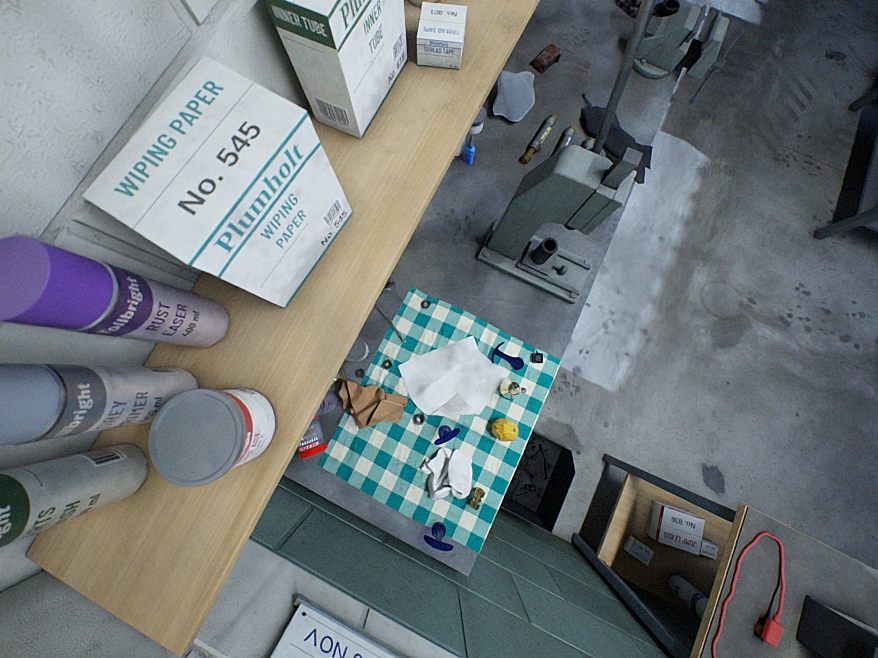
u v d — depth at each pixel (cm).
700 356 181.2
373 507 84.9
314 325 40.6
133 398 30.1
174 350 40.1
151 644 38.2
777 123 207.6
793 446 172.6
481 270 96.2
